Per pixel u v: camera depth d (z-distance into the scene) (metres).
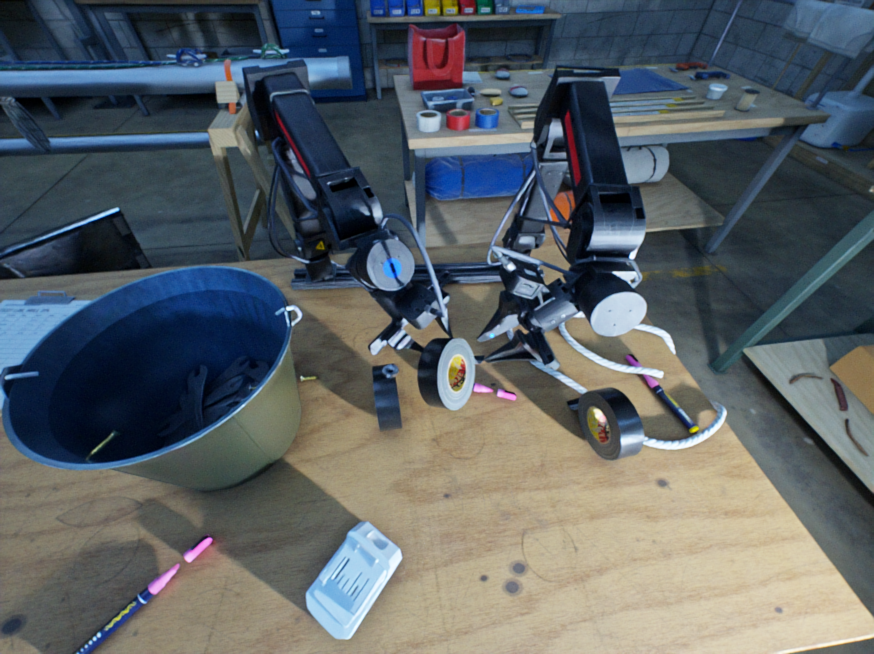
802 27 1.708
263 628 0.467
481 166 2.220
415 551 0.523
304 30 3.585
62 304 0.843
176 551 0.522
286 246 2.326
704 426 0.654
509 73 2.059
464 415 0.665
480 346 0.772
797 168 3.065
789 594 0.494
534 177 0.630
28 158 3.112
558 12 3.866
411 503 0.565
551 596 0.489
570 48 4.437
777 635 0.466
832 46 1.610
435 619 0.473
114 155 3.172
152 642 0.458
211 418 0.589
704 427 0.652
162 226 2.465
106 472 0.596
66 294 0.871
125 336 0.559
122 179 2.891
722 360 1.649
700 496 0.575
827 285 2.099
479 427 0.649
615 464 0.607
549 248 1.003
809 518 1.289
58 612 0.478
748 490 0.582
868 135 3.039
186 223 2.491
